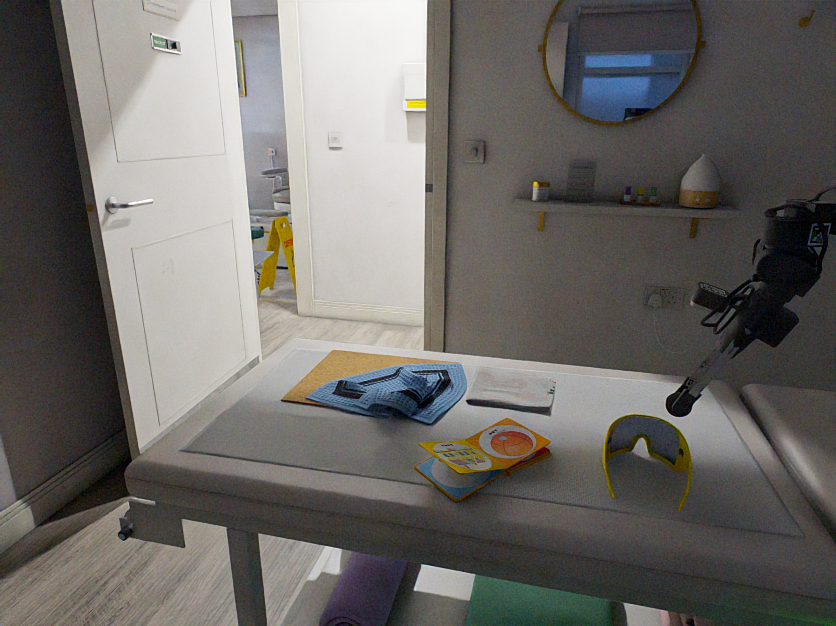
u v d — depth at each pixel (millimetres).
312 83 3443
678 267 2213
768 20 1901
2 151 1650
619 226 2220
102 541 1784
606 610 1123
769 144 2011
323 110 3478
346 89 3404
